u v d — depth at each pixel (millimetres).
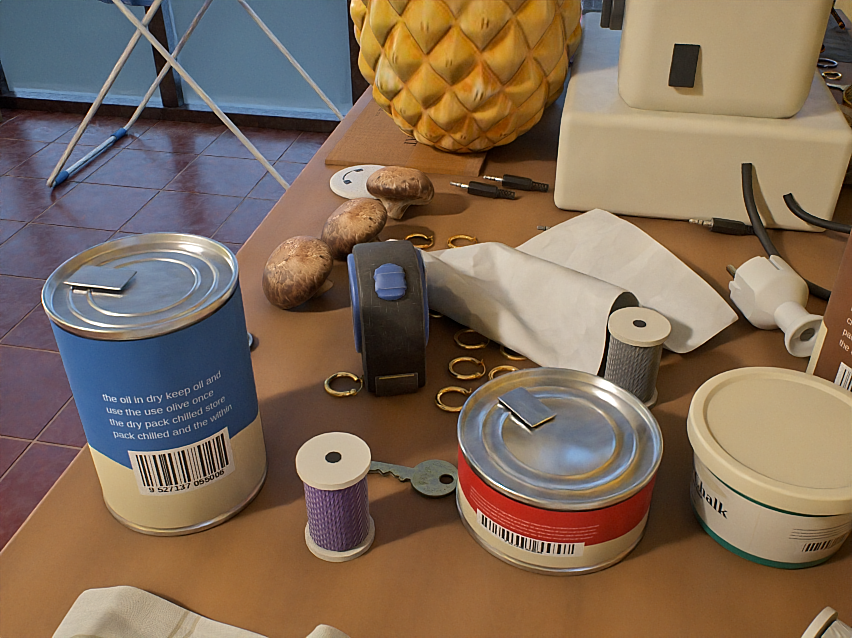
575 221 555
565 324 454
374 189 584
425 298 423
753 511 327
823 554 337
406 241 439
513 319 455
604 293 429
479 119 627
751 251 559
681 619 323
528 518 326
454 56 588
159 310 315
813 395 358
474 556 349
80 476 388
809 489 311
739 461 325
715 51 532
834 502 308
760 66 531
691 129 553
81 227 2205
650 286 490
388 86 631
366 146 700
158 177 2461
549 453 345
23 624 323
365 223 530
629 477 333
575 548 331
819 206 563
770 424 343
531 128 742
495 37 588
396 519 366
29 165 2537
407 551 351
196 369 319
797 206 559
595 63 653
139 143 2674
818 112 563
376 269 413
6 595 334
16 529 1348
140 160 2564
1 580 340
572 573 339
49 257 2075
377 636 317
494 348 470
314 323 491
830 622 292
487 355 464
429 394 436
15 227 2206
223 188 2397
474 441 351
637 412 366
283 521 365
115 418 322
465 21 578
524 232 582
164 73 2621
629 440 351
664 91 552
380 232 583
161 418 322
